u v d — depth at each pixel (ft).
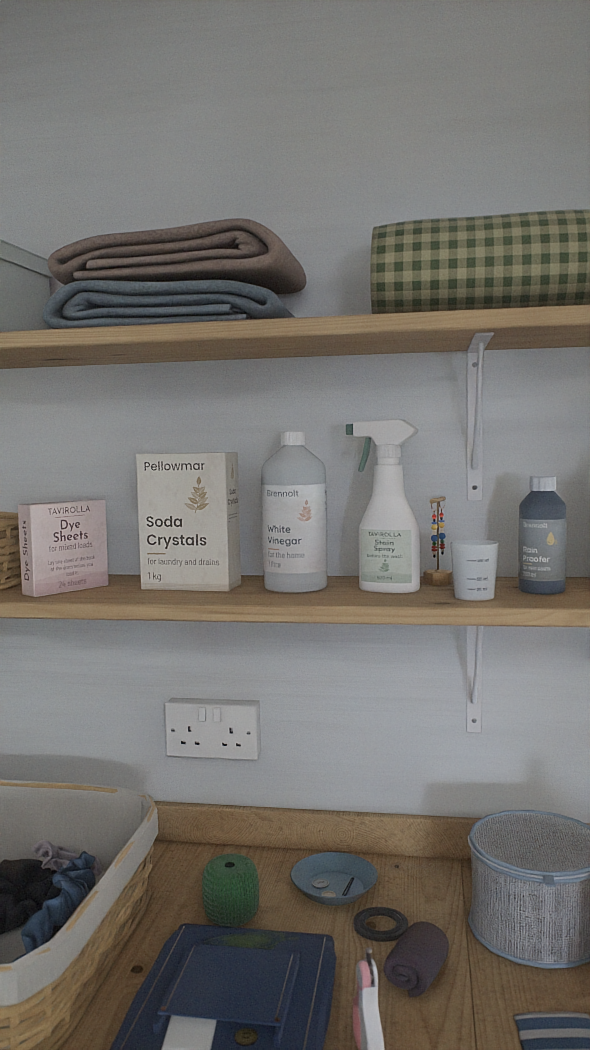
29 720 4.444
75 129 4.086
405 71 3.805
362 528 3.618
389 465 3.547
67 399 4.231
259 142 3.946
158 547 3.755
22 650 4.410
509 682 4.002
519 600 3.352
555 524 3.427
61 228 4.148
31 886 3.636
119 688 4.339
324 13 3.838
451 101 3.785
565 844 3.633
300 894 3.771
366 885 3.778
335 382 3.999
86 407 4.218
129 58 4.008
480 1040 2.812
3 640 4.422
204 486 3.675
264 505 3.660
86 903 2.941
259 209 3.977
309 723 4.188
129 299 3.392
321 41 3.853
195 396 4.119
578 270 3.164
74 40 4.044
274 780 4.248
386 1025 2.898
